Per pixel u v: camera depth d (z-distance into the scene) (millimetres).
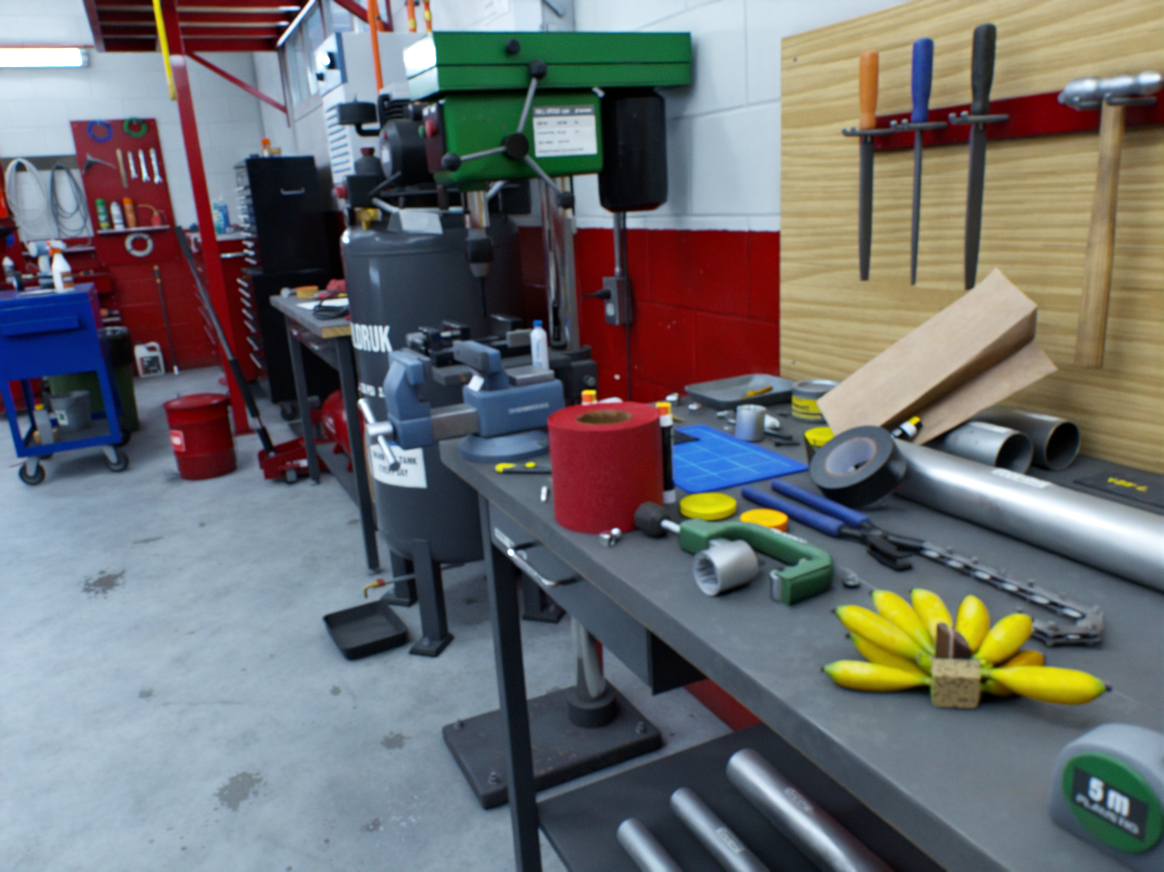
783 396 1507
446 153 1660
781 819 1500
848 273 1476
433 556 2561
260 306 5287
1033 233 1156
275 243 5252
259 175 5132
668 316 2067
